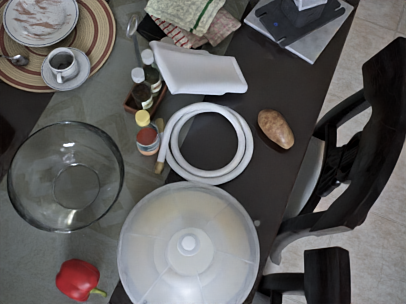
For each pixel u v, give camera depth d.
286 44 1.196
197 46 1.172
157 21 1.209
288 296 1.713
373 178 0.942
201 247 0.905
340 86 2.032
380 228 1.816
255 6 1.247
